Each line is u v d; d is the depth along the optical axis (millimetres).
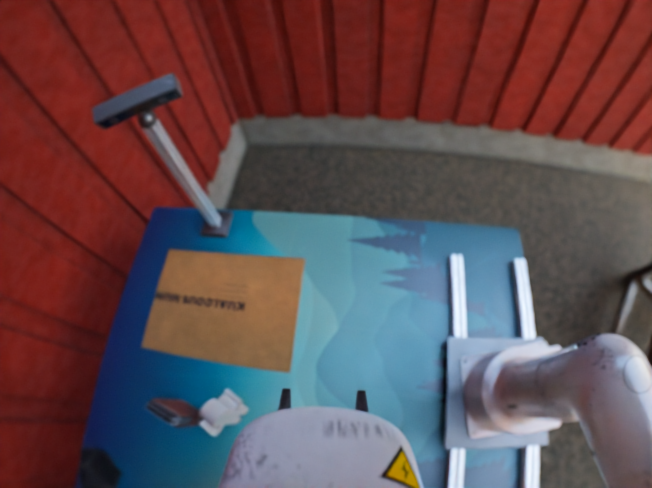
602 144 1345
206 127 1320
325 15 1077
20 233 495
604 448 175
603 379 186
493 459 392
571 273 1273
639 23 764
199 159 1266
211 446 436
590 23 843
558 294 1234
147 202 946
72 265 649
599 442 180
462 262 558
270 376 489
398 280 552
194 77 1124
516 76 1152
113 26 673
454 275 526
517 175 1568
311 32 1135
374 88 1377
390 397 459
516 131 1439
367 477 79
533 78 1137
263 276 572
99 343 757
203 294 563
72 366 632
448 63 1175
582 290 1227
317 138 1713
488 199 1506
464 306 498
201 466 420
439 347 489
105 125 348
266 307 543
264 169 1707
